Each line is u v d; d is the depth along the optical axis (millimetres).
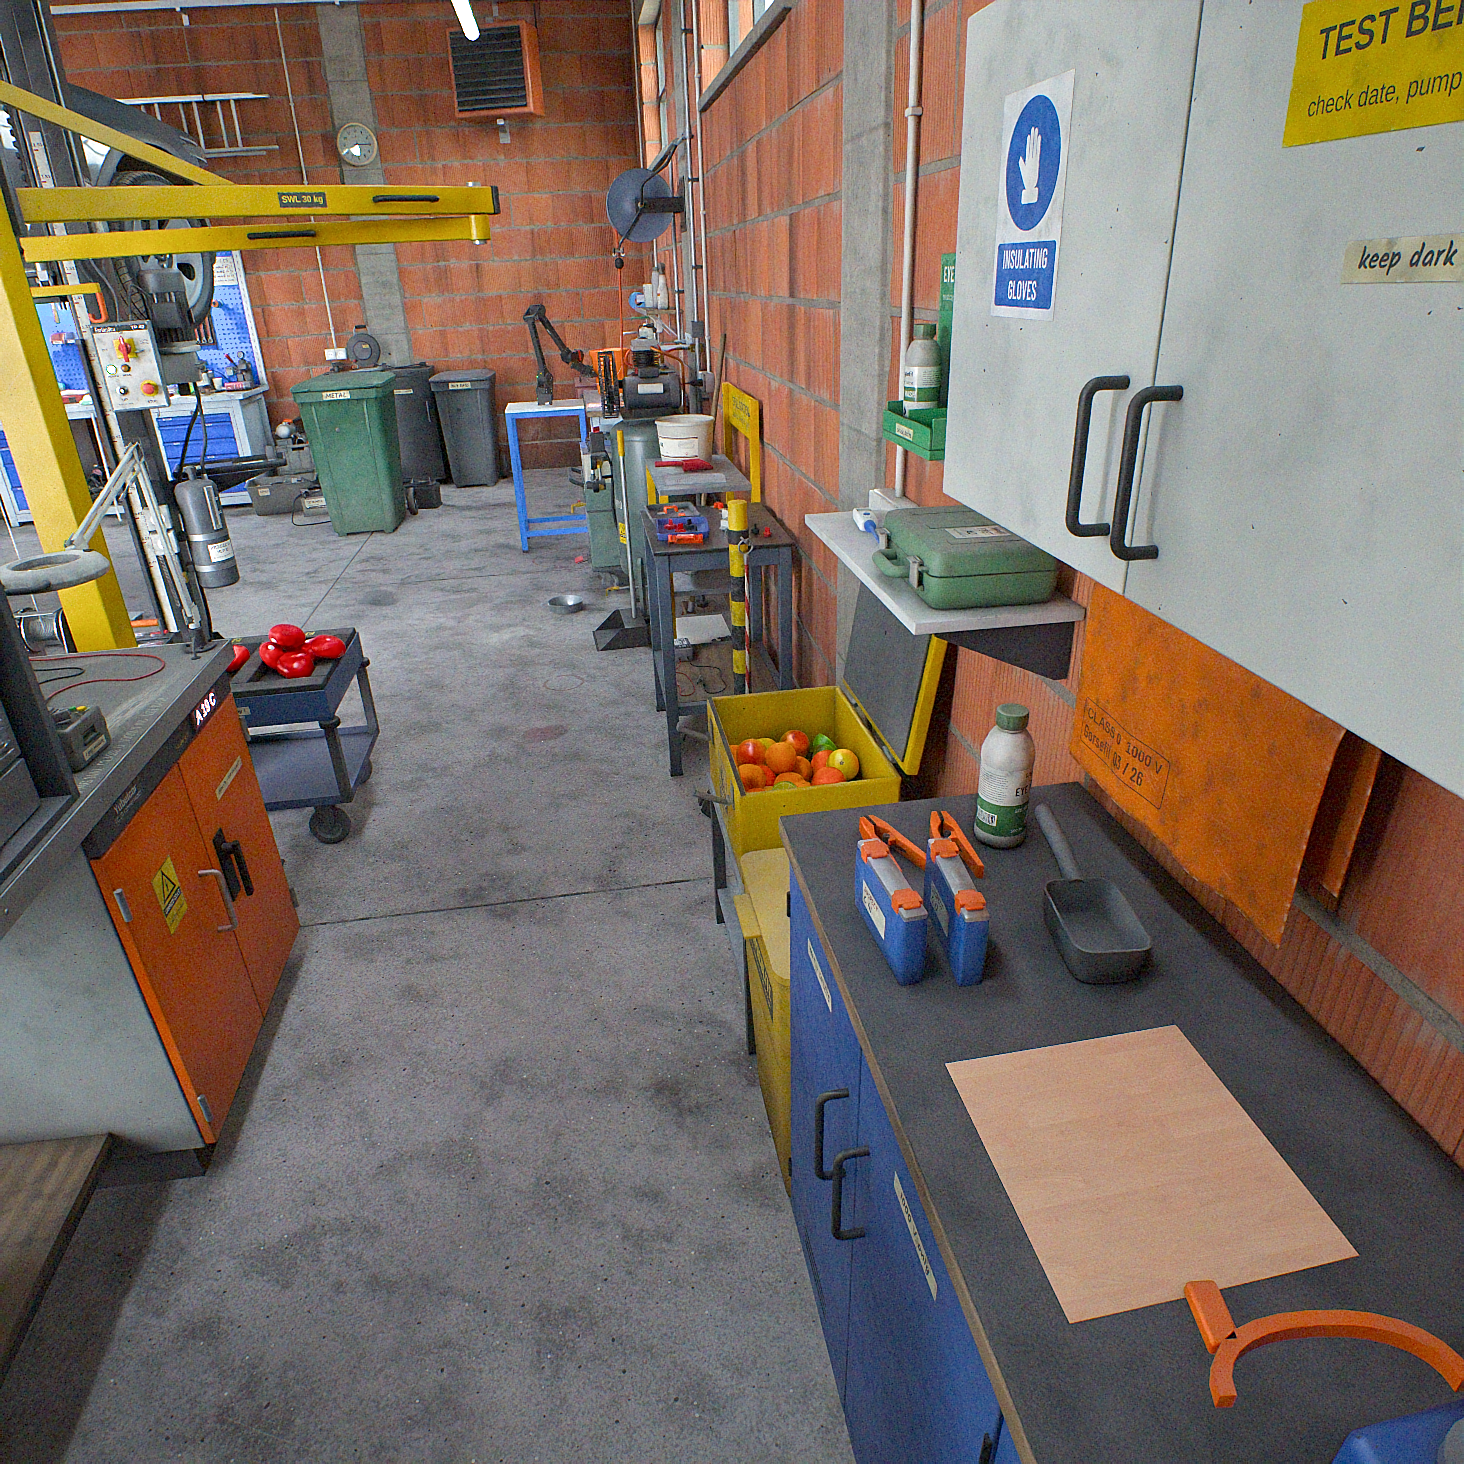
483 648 4447
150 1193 1791
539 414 5614
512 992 2300
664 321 6617
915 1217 849
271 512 7256
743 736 2287
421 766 3387
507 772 3327
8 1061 1626
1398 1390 602
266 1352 1510
